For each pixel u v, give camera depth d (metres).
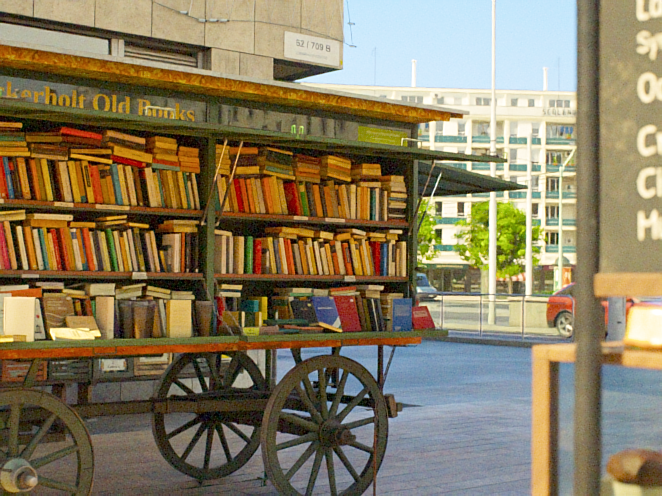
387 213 6.753
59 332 5.041
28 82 5.219
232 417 7.173
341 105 6.172
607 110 1.081
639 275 1.040
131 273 5.576
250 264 6.036
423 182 7.806
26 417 5.901
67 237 5.383
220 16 12.447
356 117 6.518
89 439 5.451
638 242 1.047
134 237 5.623
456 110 6.622
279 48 12.971
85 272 5.413
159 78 5.426
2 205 5.152
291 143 5.932
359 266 6.588
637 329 1.203
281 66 13.460
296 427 6.610
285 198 6.339
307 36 13.227
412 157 6.731
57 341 4.924
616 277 1.060
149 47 12.235
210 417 7.362
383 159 7.030
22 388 5.232
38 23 11.245
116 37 11.814
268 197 6.156
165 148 5.738
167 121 4.783
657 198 1.032
